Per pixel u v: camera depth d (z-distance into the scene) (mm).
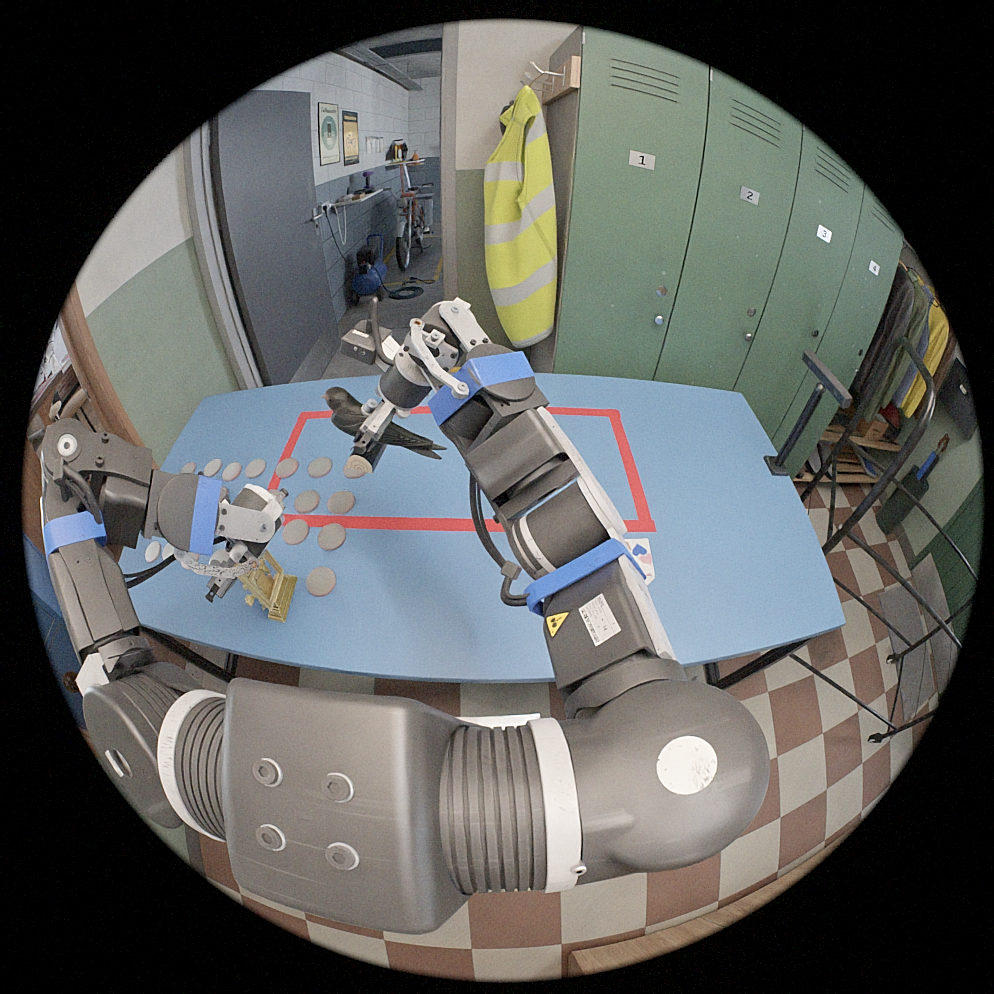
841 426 1562
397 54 1528
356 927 594
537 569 316
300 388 964
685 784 121
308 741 114
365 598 613
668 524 719
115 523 193
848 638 1285
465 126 806
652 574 645
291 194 1405
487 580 643
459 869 103
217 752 117
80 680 104
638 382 1002
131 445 206
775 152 452
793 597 614
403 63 2088
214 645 528
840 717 1045
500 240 770
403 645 569
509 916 701
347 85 1538
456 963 522
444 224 1105
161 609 548
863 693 1086
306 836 88
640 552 675
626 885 765
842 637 1294
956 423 978
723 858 767
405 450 818
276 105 831
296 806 96
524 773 134
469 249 1196
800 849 673
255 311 1440
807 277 734
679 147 527
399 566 653
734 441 879
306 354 2077
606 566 267
